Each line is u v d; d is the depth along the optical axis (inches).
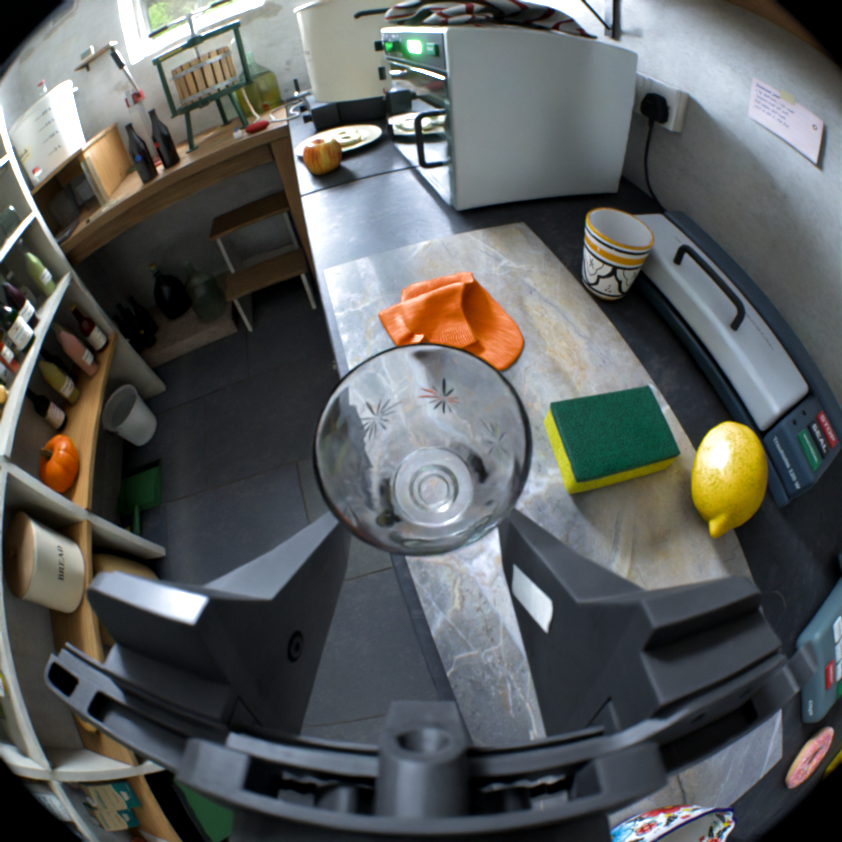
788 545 9.28
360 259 18.21
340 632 40.60
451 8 10.56
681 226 14.96
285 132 36.58
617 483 11.59
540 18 12.25
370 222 20.23
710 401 12.88
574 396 13.36
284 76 43.04
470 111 14.58
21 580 18.63
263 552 46.14
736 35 5.42
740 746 5.40
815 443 8.63
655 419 11.23
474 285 16.44
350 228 20.10
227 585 2.71
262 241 70.33
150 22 22.63
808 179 8.15
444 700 8.87
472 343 14.54
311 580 3.38
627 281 14.47
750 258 15.26
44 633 21.83
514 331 14.95
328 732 33.70
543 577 3.25
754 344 11.05
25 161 20.47
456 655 9.46
